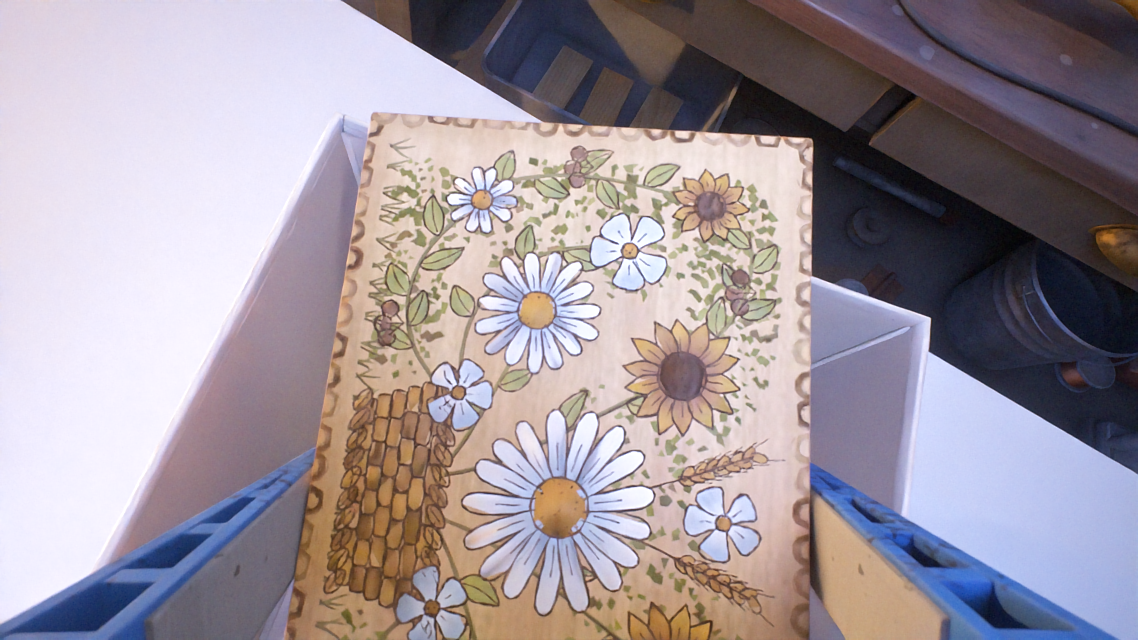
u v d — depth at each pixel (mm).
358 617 115
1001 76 540
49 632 77
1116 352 1052
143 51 535
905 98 640
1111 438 1174
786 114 1357
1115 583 532
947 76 532
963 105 545
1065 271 1192
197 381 210
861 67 610
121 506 430
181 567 87
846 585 103
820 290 266
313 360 322
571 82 1244
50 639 72
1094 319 1162
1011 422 563
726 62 681
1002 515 534
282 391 291
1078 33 573
